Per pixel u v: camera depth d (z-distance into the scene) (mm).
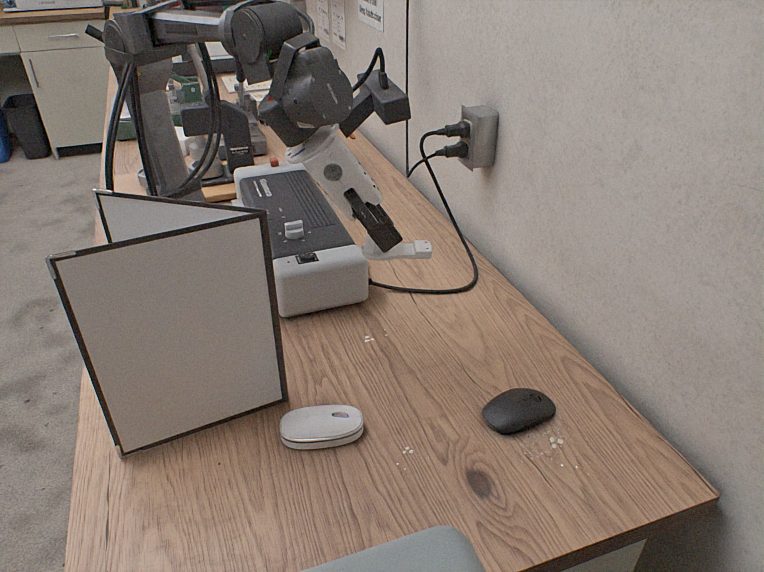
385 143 1603
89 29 1589
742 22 568
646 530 664
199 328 688
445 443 750
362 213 680
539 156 930
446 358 887
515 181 1012
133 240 597
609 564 705
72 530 650
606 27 739
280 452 739
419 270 1095
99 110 3874
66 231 3121
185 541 638
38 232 3113
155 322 657
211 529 650
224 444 751
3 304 2565
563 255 921
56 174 3762
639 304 780
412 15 1278
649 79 690
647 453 735
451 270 1095
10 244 3007
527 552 625
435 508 671
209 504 677
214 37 652
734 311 641
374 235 742
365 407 803
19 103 4020
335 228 1029
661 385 770
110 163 769
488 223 1134
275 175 1225
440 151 1044
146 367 682
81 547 633
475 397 818
